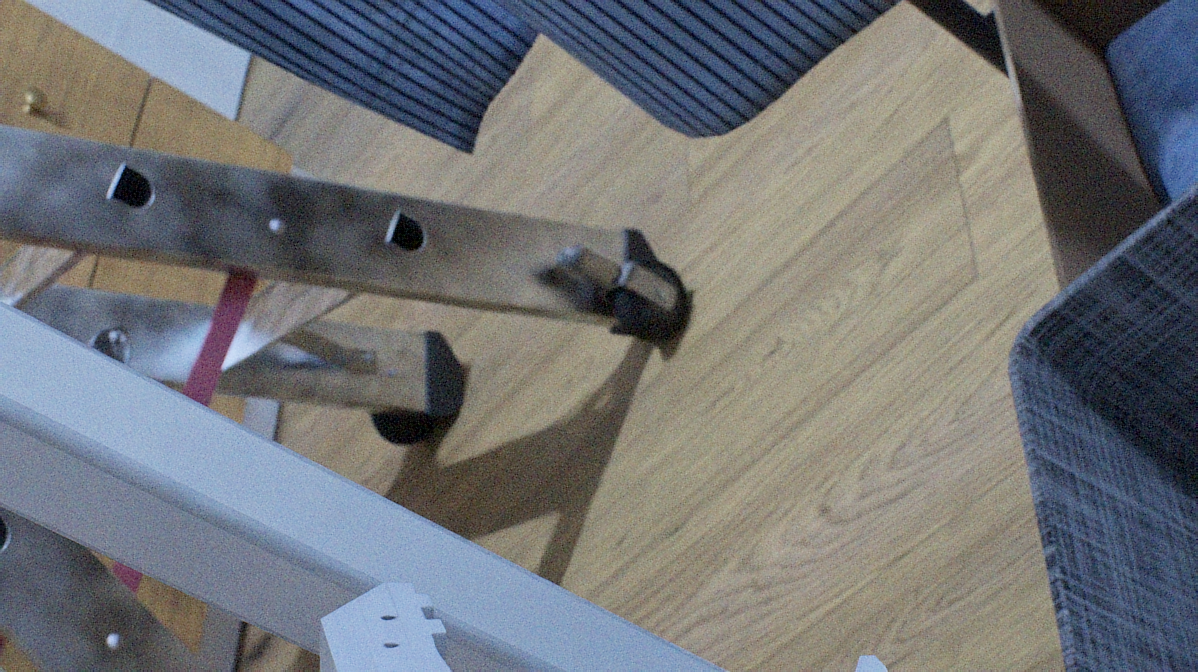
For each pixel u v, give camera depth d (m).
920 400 1.501
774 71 0.977
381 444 2.377
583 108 2.345
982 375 1.451
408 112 1.032
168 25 3.815
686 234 1.963
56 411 0.349
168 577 0.371
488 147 2.554
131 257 1.648
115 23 3.716
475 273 1.810
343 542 0.375
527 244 1.850
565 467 1.943
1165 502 0.819
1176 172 1.014
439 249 1.795
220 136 2.941
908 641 1.377
